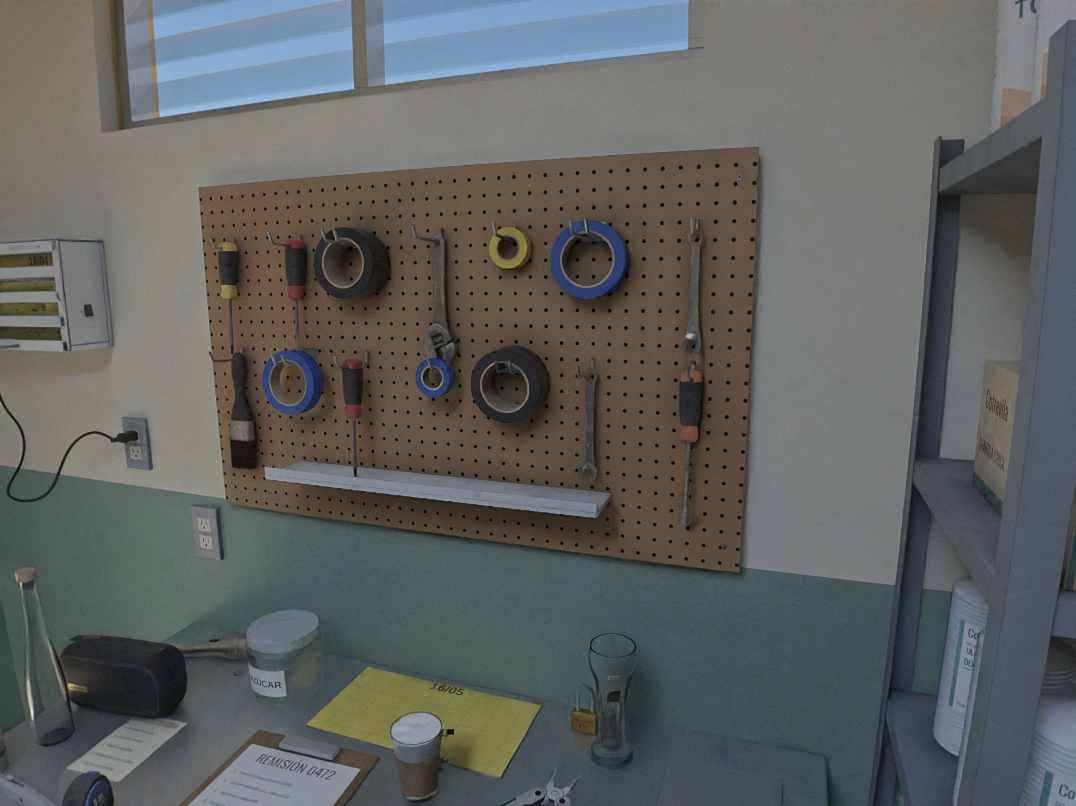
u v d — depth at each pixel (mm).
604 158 981
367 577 1291
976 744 543
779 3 889
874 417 940
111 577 1556
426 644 1272
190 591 1469
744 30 909
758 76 914
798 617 1025
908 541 941
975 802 540
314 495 1270
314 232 1170
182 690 1154
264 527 1359
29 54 1367
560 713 1160
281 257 1203
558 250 991
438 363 1079
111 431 1468
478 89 1051
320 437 1242
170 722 1124
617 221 991
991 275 861
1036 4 679
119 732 1094
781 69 903
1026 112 517
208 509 1389
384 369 1169
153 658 1117
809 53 888
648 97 968
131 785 976
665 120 966
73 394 1491
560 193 1012
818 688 1033
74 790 879
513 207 1041
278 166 1200
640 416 1030
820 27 877
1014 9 702
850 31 866
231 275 1211
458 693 1213
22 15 1357
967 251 865
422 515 1195
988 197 846
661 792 933
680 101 954
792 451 986
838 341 939
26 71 1378
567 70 1049
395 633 1292
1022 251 844
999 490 686
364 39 1155
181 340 1350
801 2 880
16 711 1779
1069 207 450
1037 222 483
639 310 1003
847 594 994
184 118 1315
